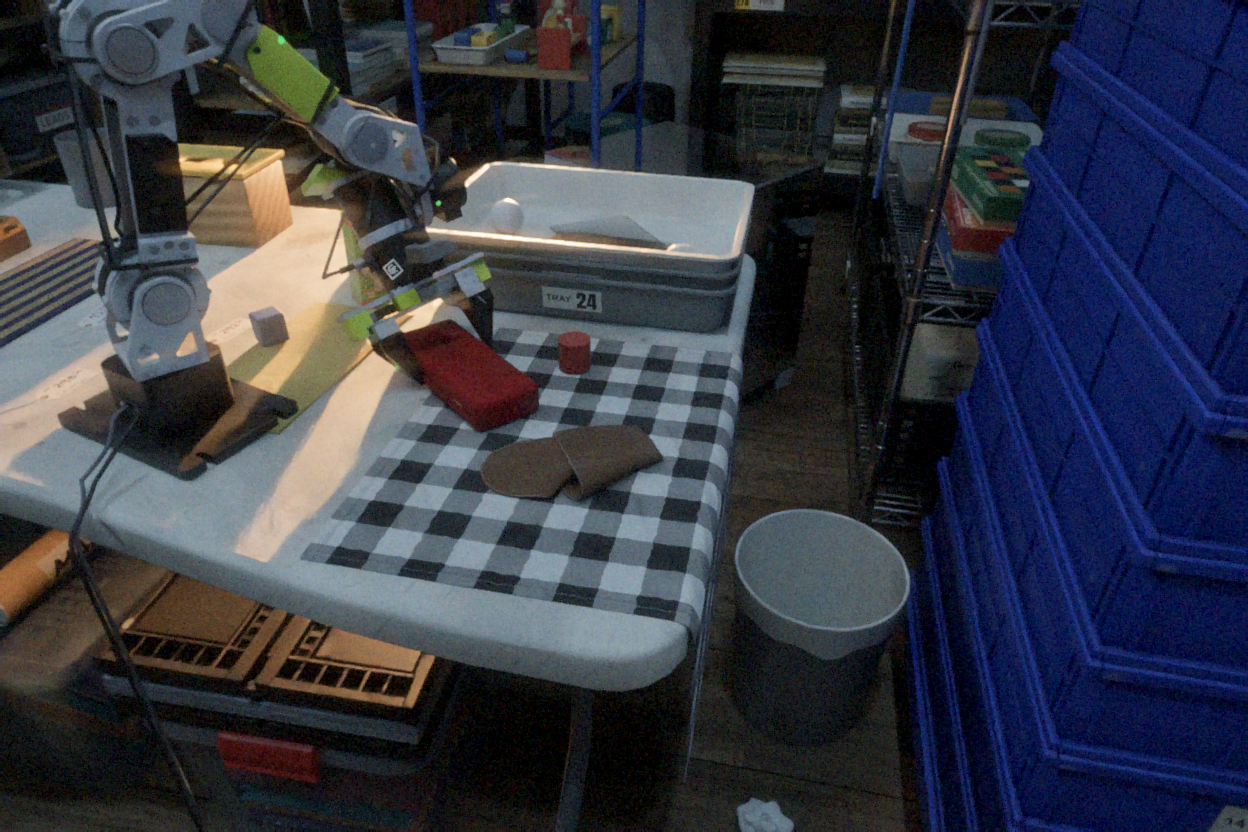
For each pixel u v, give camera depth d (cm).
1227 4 61.1
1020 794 81.6
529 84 380.3
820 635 117.2
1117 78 79.7
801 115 323.4
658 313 95.0
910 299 137.2
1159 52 71.8
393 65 268.8
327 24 210.1
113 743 133.4
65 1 60.5
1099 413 74.7
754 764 132.1
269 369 87.2
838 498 188.5
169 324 71.1
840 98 328.1
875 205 257.0
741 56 325.8
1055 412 85.8
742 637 130.3
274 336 90.9
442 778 124.7
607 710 140.1
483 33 241.8
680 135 212.8
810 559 142.2
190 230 114.7
